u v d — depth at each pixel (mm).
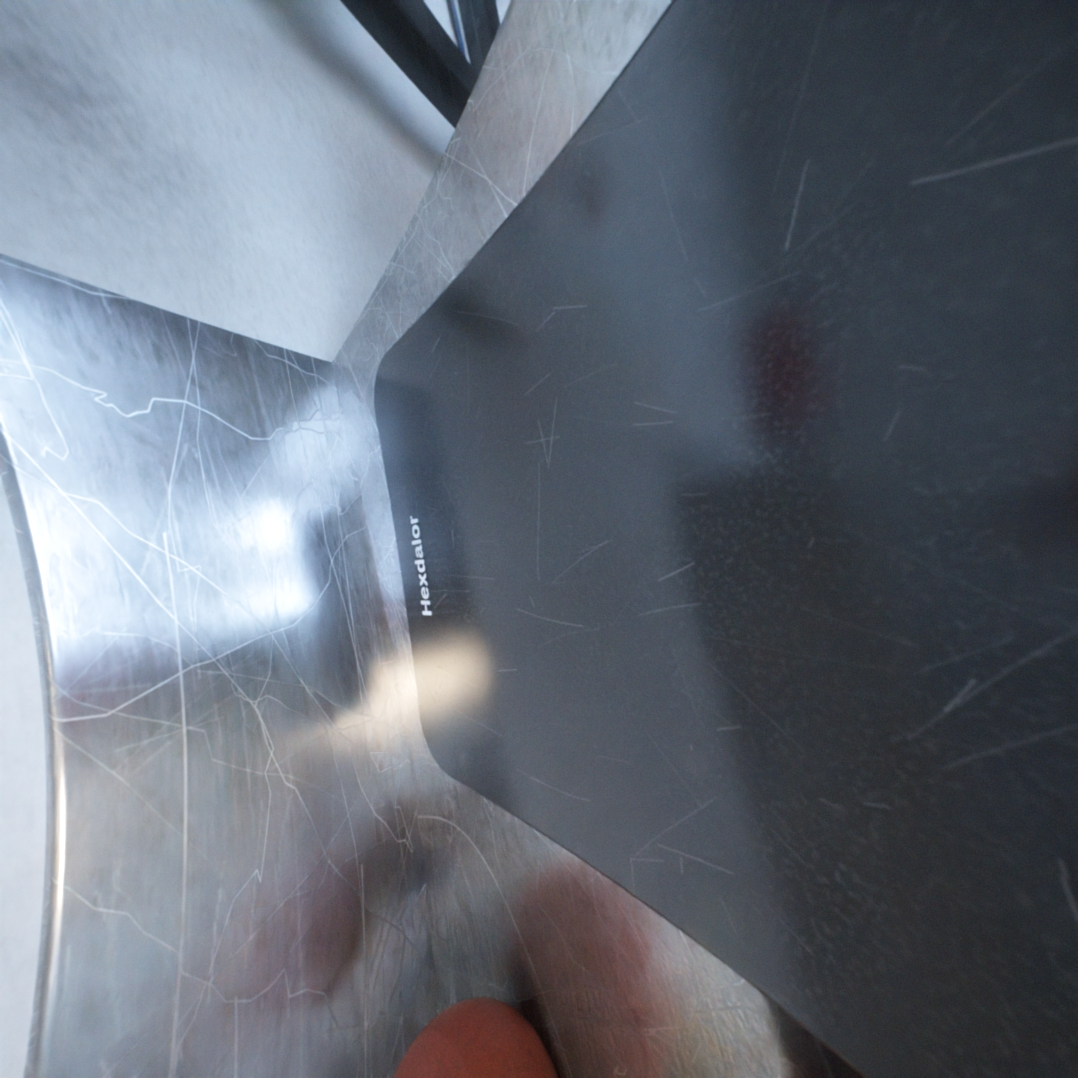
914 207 50
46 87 204
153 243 211
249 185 250
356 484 213
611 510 82
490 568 113
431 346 121
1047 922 51
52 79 206
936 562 51
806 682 61
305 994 166
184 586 158
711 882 76
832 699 59
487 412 106
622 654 84
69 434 149
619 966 118
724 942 76
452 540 125
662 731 79
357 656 196
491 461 107
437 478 127
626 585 81
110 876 138
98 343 159
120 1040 138
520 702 110
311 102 296
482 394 107
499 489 106
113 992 138
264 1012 158
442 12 431
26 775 155
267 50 282
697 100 65
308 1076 166
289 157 273
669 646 76
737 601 66
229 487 173
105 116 214
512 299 95
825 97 55
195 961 148
